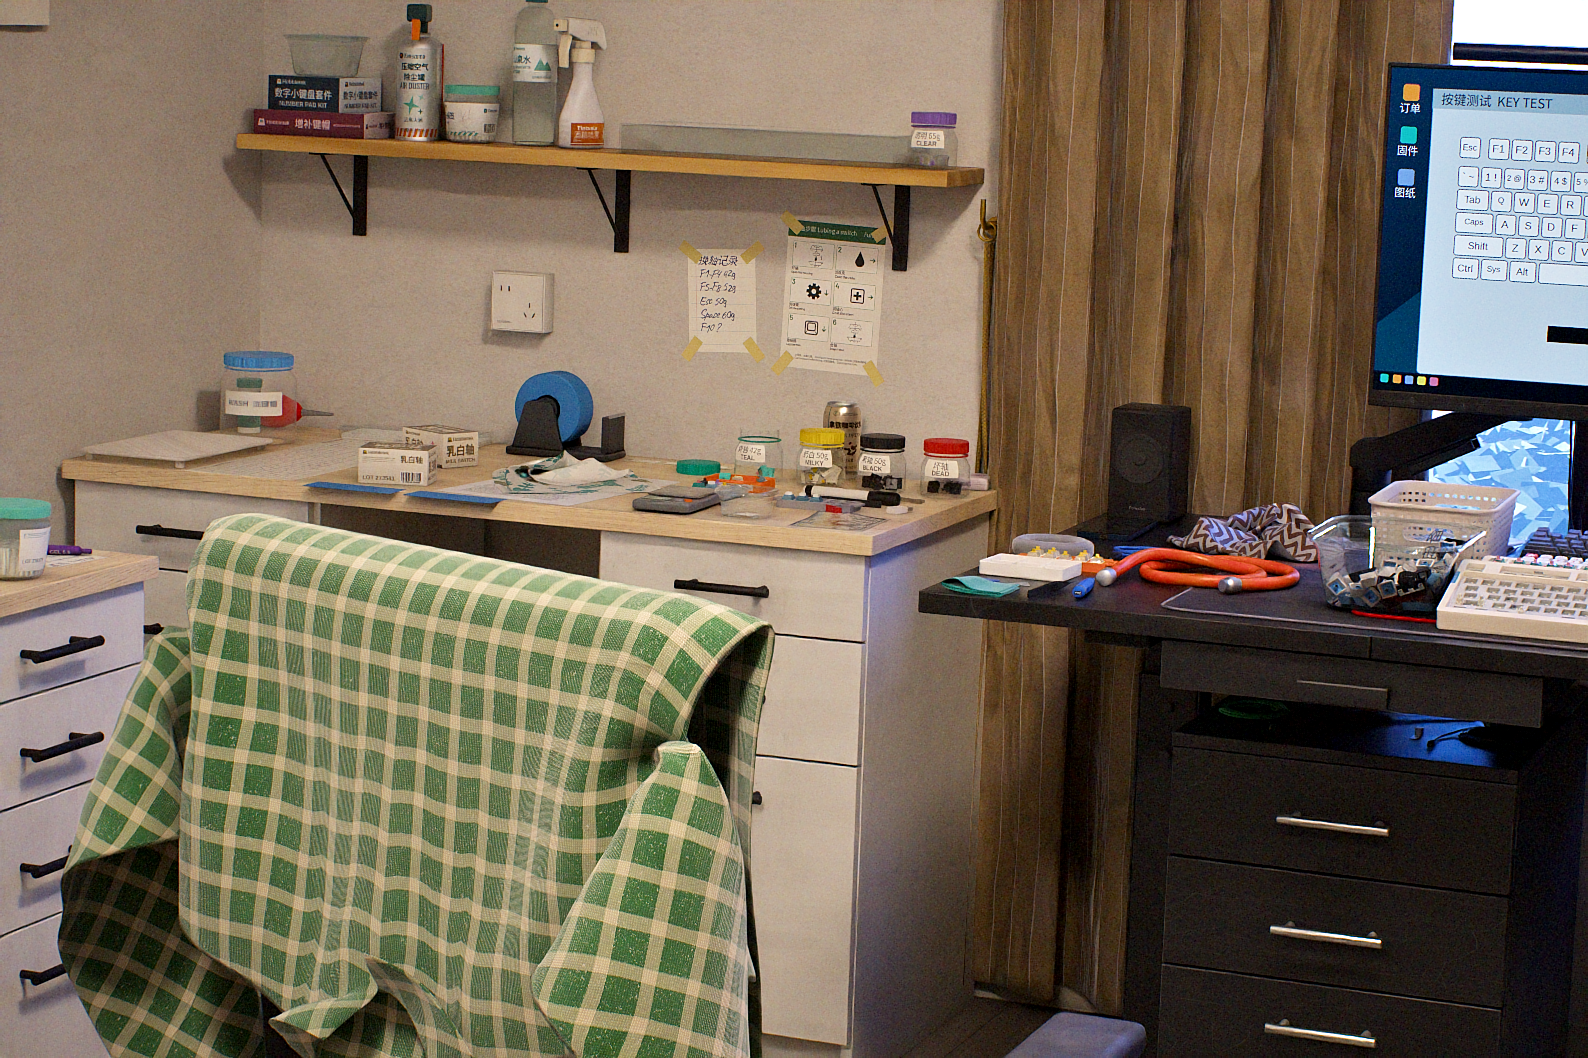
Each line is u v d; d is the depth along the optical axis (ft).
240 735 8.068
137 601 13.372
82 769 13.119
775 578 14.784
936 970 15.959
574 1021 7.085
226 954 8.107
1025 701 16.072
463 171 17.080
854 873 14.841
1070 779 16.249
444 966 7.674
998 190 15.834
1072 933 16.323
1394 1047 13.258
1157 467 15.099
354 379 17.447
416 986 7.646
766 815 14.939
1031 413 15.897
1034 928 16.152
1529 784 13.207
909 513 15.226
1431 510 13.540
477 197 17.070
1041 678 15.992
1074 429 15.769
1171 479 15.109
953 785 15.952
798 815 14.884
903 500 15.555
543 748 7.433
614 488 15.636
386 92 17.180
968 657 15.990
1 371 15.559
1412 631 12.679
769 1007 15.048
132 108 16.353
